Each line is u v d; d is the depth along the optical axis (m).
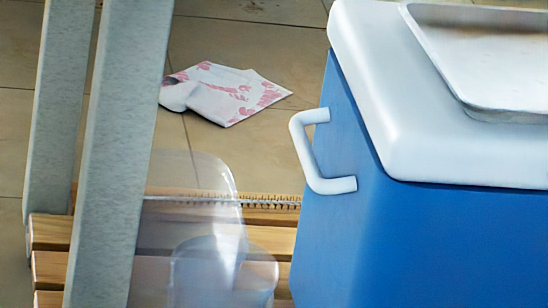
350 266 1.614
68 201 1.929
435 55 1.598
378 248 1.565
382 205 1.542
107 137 1.339
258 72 2.597
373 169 1.547
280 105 2.517
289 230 1.982
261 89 2.543
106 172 1.357
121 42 1.296
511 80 1.634
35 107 1.871
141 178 1.369
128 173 1.363
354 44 1.645
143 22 1.291
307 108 2.529
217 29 2.699
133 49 1.302
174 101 2.413
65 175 1.908
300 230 1.823
